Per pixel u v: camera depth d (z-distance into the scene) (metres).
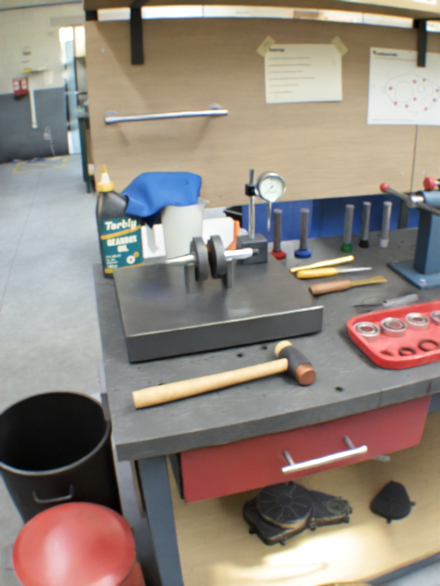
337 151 1.326
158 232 1.803
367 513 1.348
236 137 1.236
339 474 1.498
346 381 0.816
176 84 1.141
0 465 1.156
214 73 1.153
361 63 1.237
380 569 1.168
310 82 1.222
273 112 1.234
